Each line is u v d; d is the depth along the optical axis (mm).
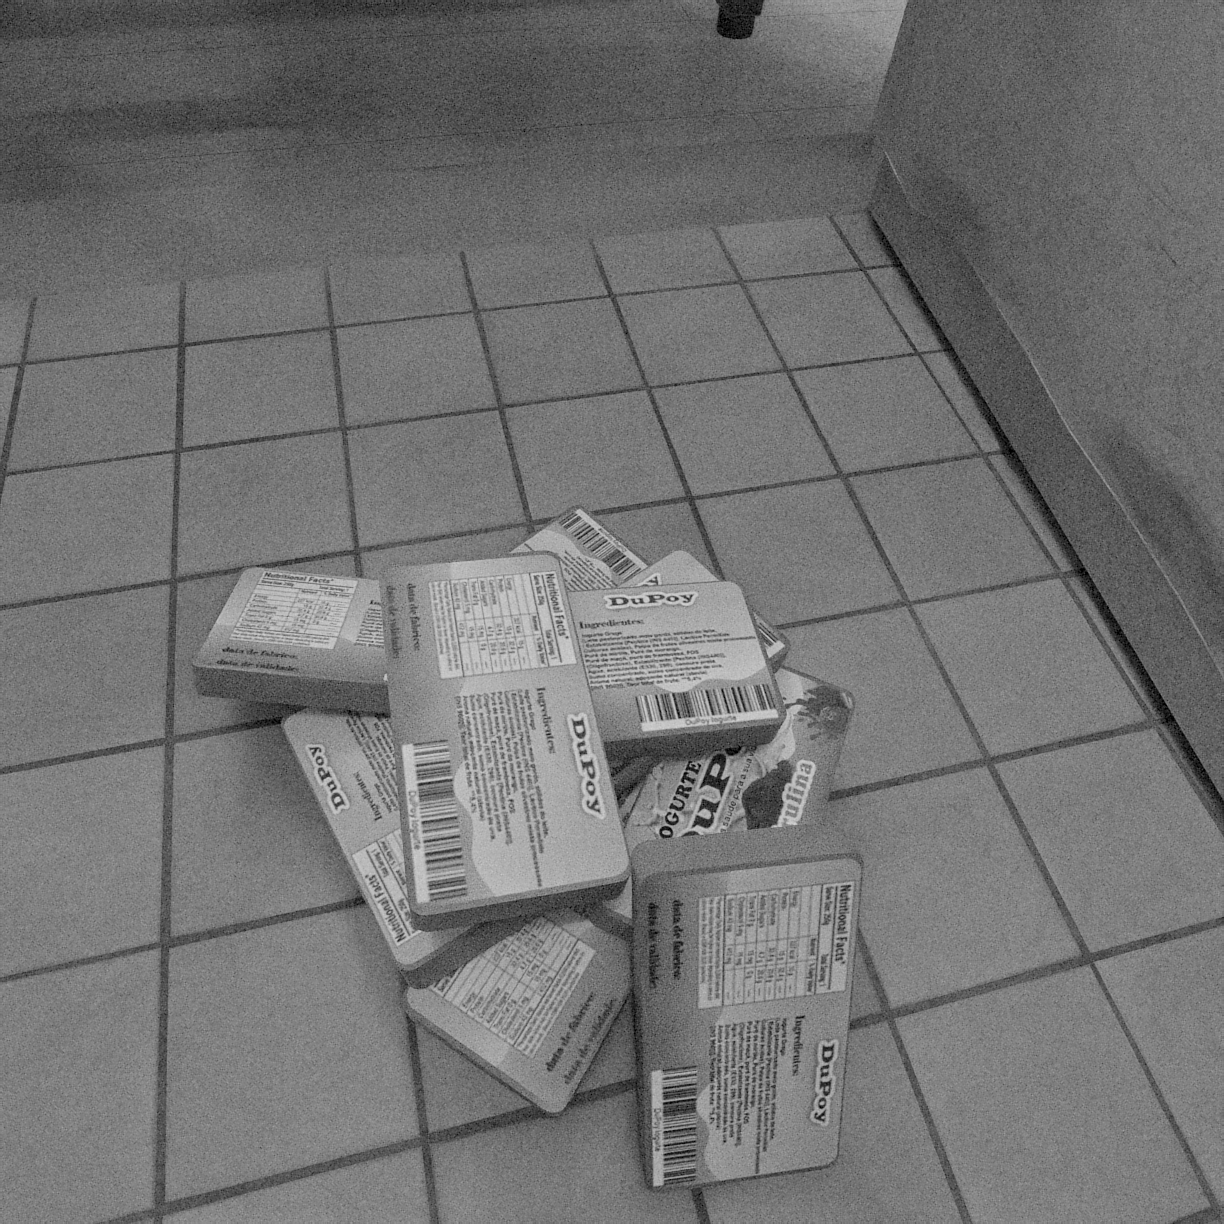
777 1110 336
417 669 347
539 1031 350
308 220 694
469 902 297
